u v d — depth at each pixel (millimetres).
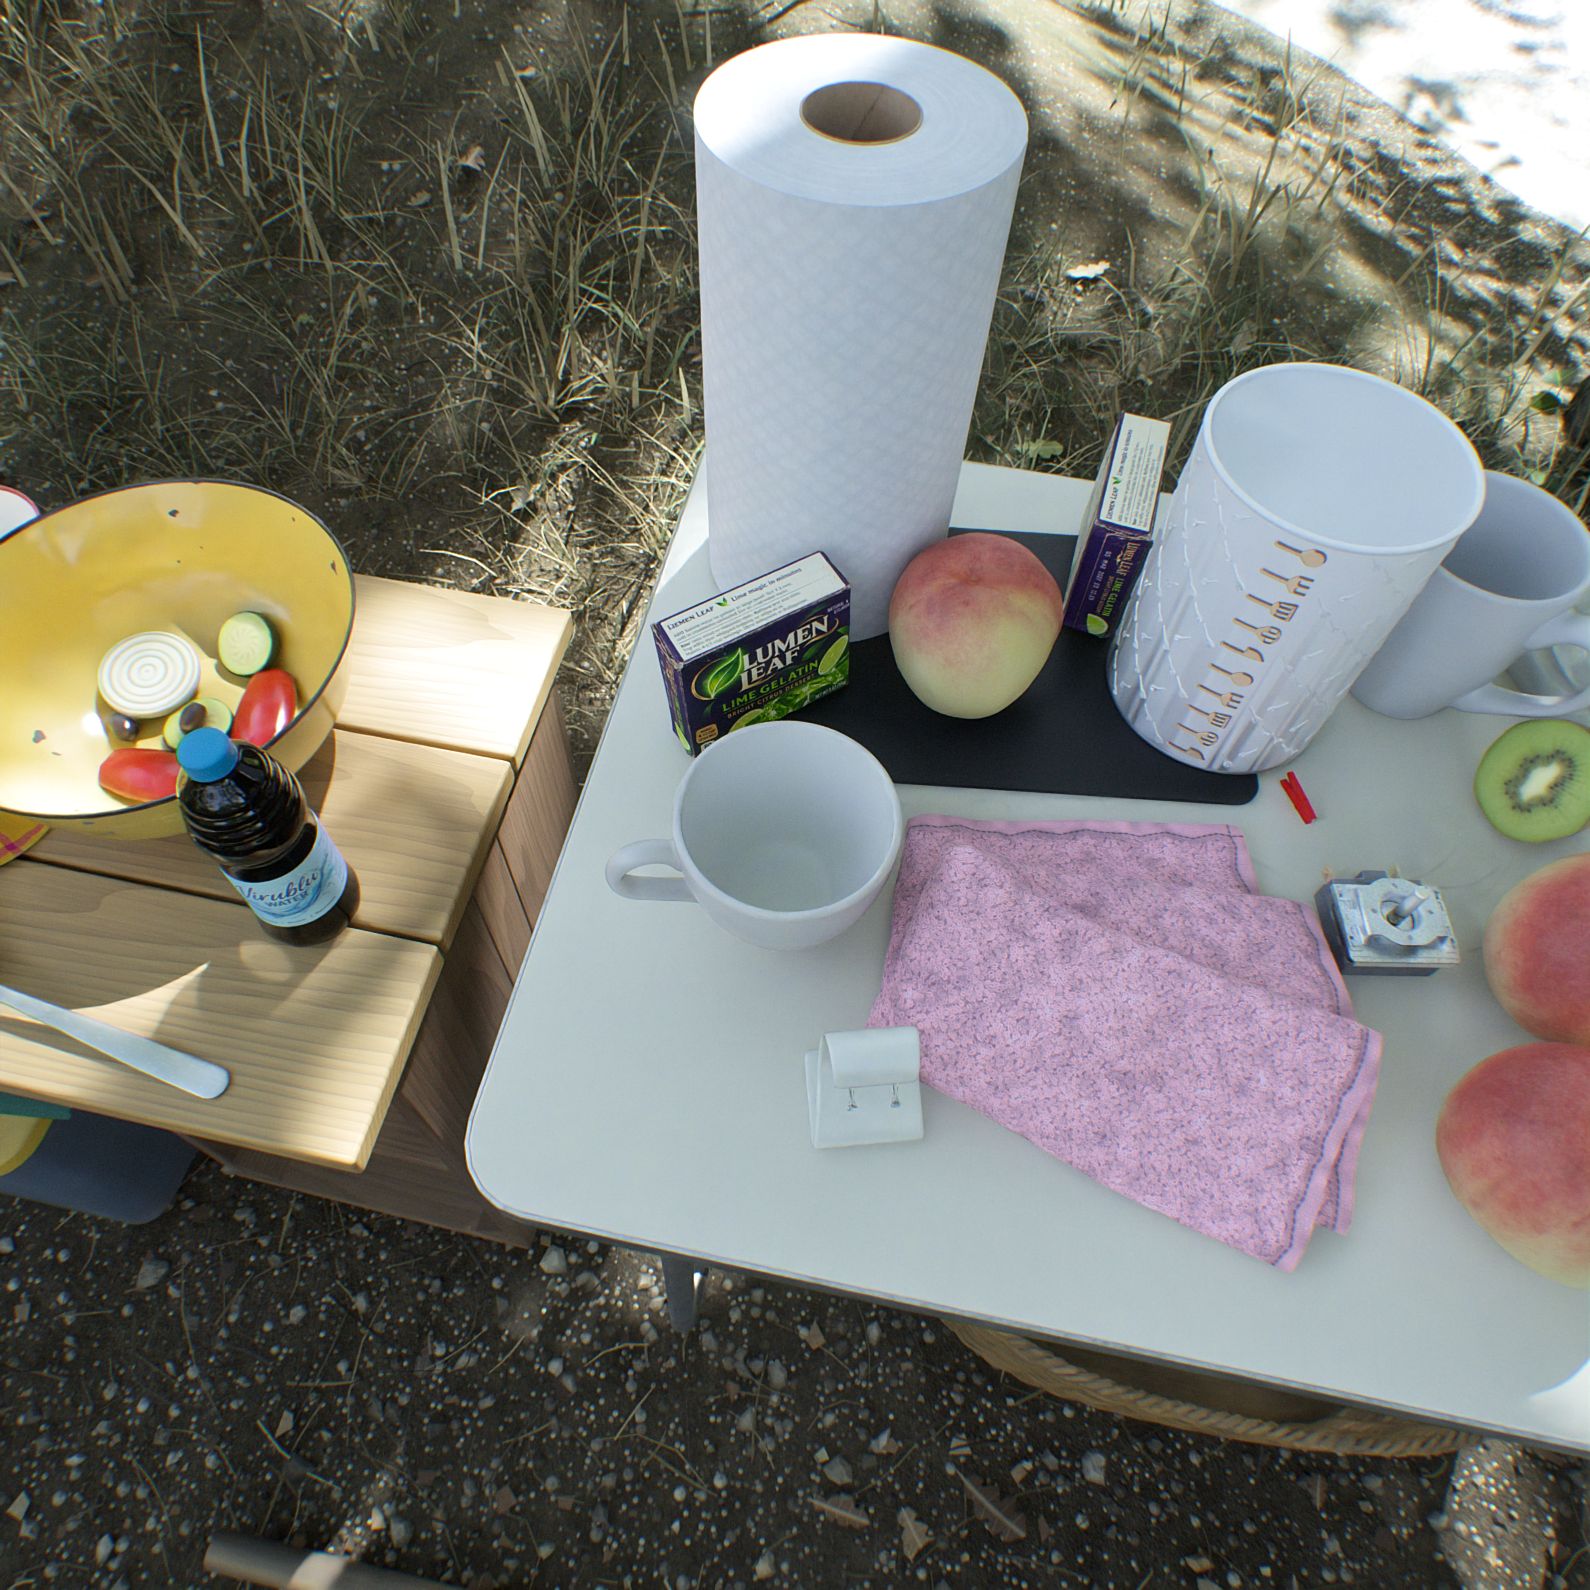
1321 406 455
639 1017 466
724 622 485
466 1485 947
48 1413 973
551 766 826
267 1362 992
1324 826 524
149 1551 922
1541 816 504
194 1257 1044
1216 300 1436
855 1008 471
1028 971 436
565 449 1412
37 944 644
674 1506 948
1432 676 514
